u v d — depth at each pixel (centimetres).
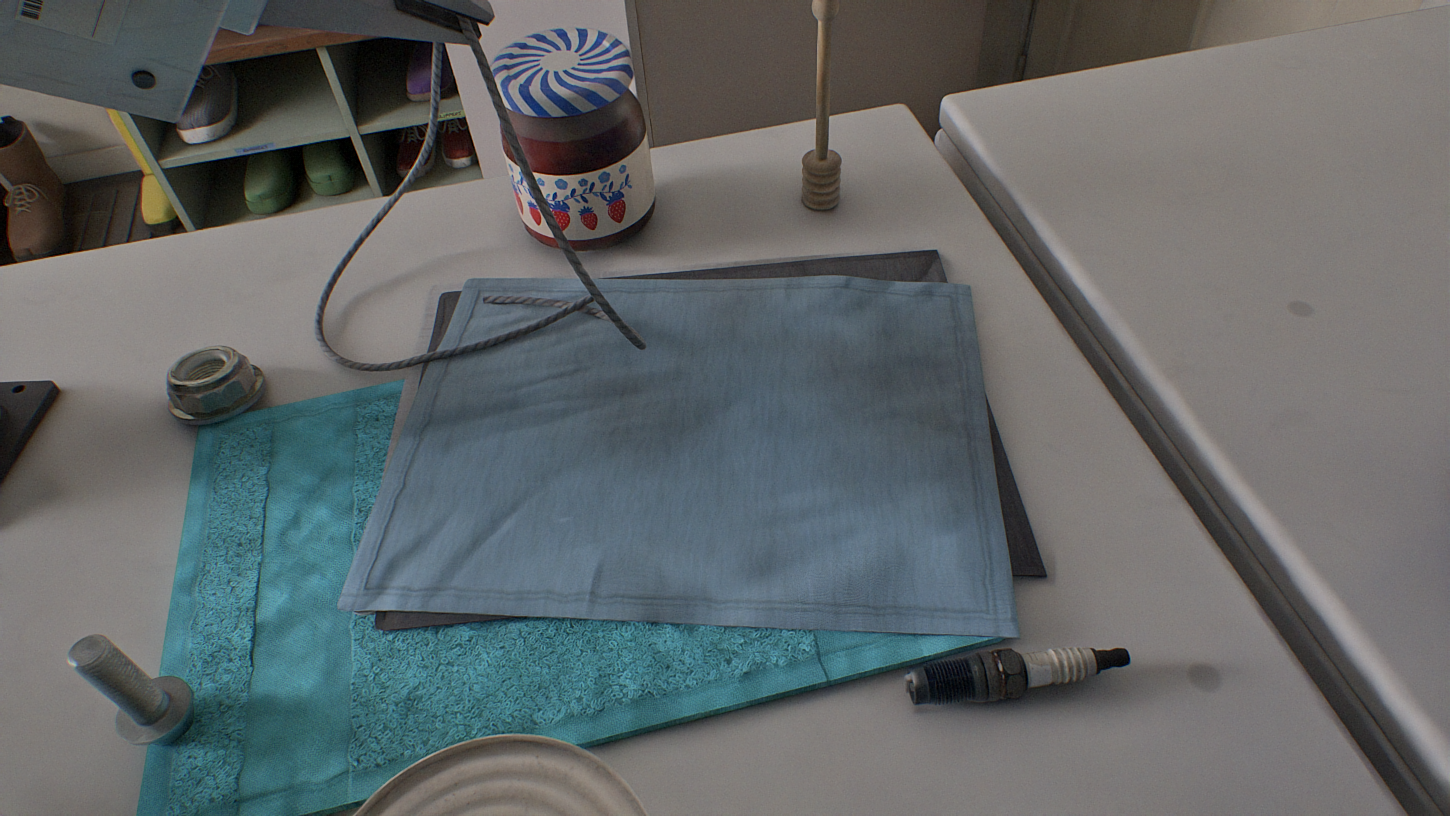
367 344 45.5
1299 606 35.8
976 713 32.2
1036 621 34.4
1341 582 34.8
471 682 33.3
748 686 32.7
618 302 45.9
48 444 42.2
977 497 37.3
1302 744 31.0
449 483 38.7
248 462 40.4
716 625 34.2
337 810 30.9
